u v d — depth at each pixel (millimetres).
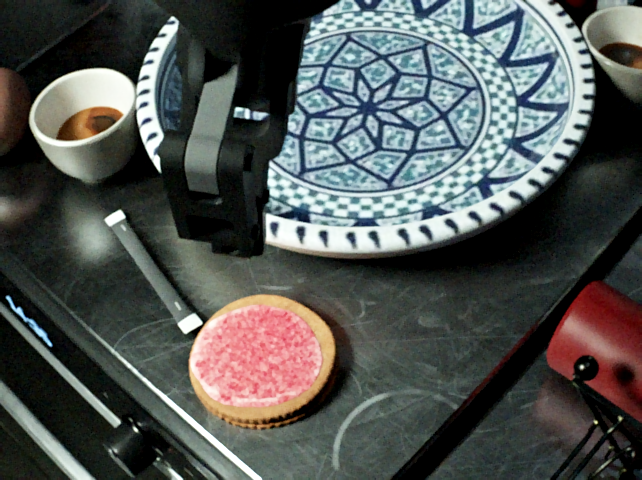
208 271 594
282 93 302
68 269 603
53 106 637
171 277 593
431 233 526
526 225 599
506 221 602
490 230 598
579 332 488
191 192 285
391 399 529
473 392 528
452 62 669
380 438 514
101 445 1207
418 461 509
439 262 586
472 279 576
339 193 599
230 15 257
